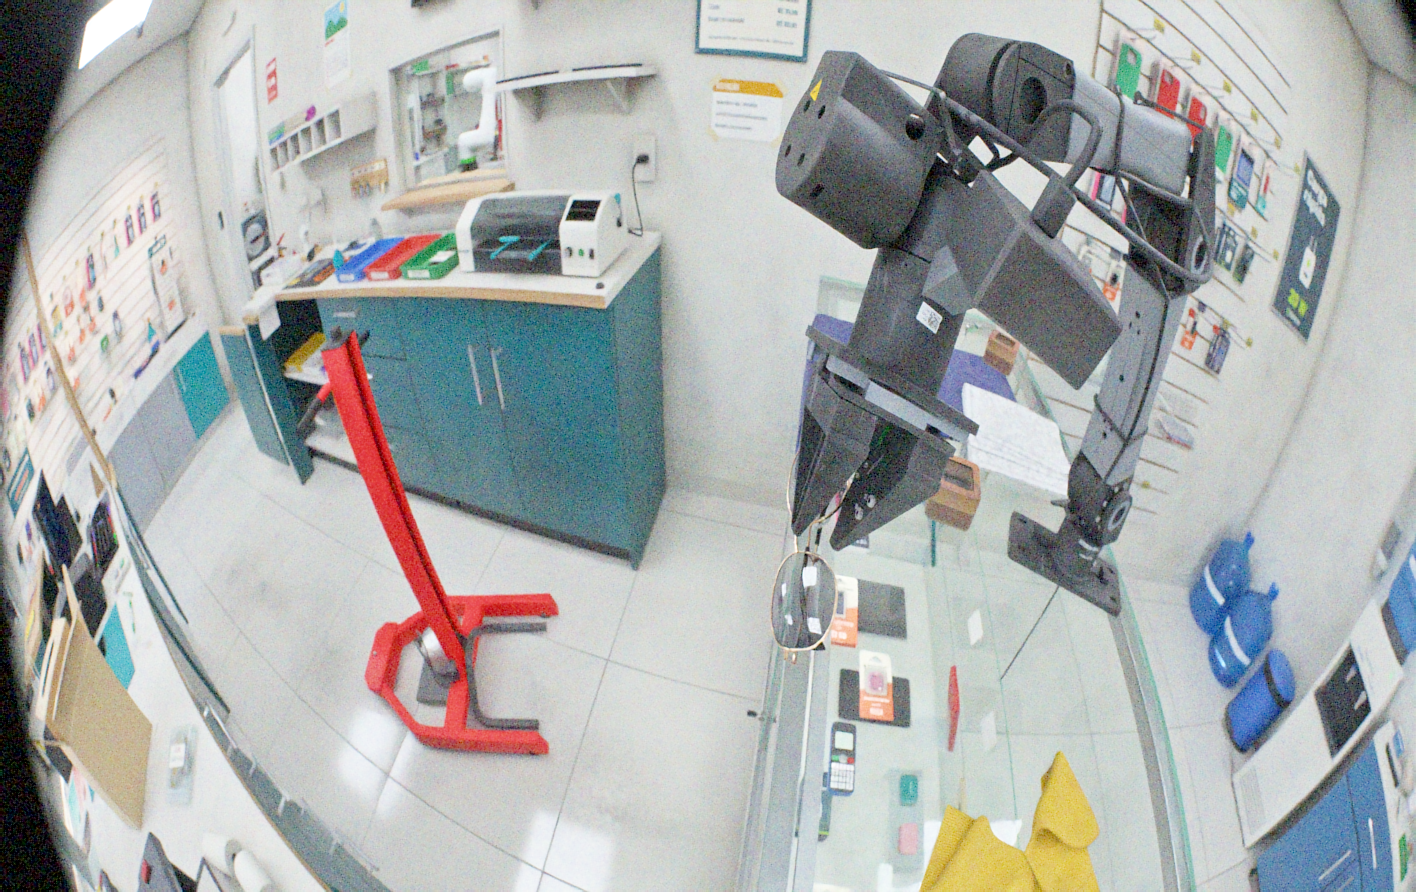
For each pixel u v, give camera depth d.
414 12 1.032
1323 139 0.474
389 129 1.285
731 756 1.283
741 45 1.090
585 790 1.162
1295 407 1.085
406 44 1.099
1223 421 1.281
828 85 0.194
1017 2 0.858
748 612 1.623
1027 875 0.285
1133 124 0.194
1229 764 1.081
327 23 0.980
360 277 1.191
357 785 0.975
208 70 0.872
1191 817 0.994
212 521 1.420
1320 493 0.917
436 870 0.903
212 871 0.164
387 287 1.159
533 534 1.752
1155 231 0.274
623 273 1.188
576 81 1.195
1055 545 0.521
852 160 0.194
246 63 1.404
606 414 1.319
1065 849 0.294
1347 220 0.535
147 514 1.171
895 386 0.241
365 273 1.208
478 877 0.929
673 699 1.387
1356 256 0.540
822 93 0.199
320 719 1.061
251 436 1.922
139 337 1.039
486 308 1.192
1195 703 1.318
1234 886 0.725
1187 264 0.252
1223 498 1.453
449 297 1.188
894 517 0.288
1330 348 0.824
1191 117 0.772
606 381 1.260
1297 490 1.089
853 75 0.179
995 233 0.140
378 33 1.056
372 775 1.015
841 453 0.253
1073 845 0.290
